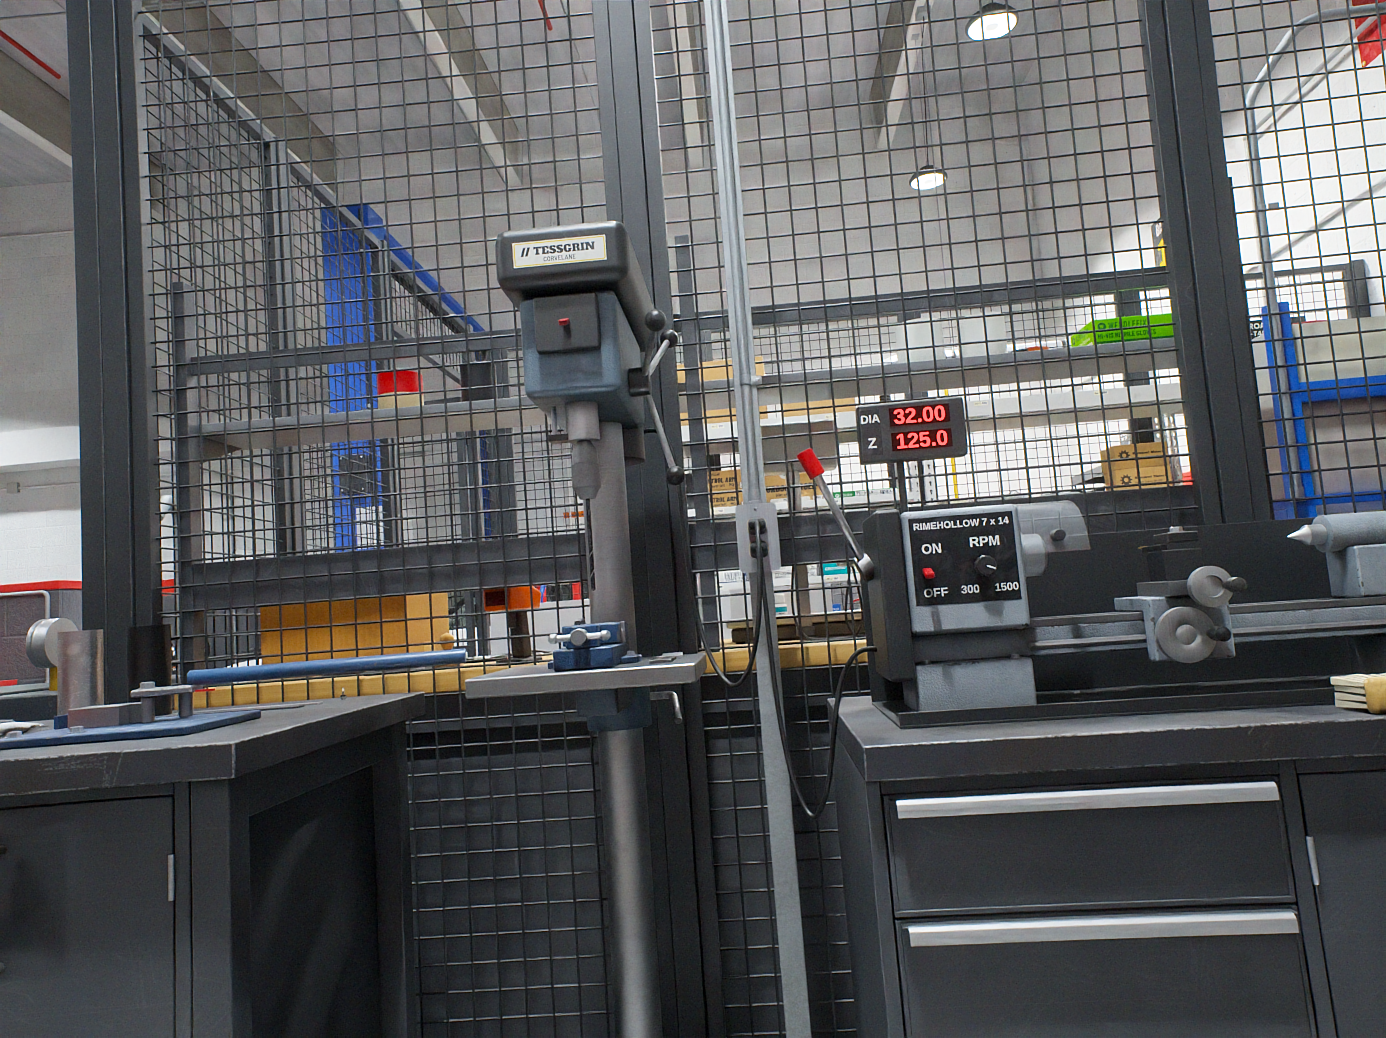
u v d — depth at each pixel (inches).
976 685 51.80
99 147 78.77
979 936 42.02
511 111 372.90
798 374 78.52
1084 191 325.04
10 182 404.61
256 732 46.29
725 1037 69.60
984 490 368.76
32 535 394.01
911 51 317.35
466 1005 75.97
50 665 80.82
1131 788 42.36
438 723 77.15
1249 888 42.25
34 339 401.50
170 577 388.45
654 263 75.06
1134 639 51.60
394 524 137.39
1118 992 42.24
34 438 379.59
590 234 52.71
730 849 75.59
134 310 77.72
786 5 320.36
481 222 392.65
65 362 399.69
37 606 180.86
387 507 136.81
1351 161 188.87
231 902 43.83
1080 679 58.52
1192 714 46.09
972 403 170.14
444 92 356.80
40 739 48.06
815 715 76.04
